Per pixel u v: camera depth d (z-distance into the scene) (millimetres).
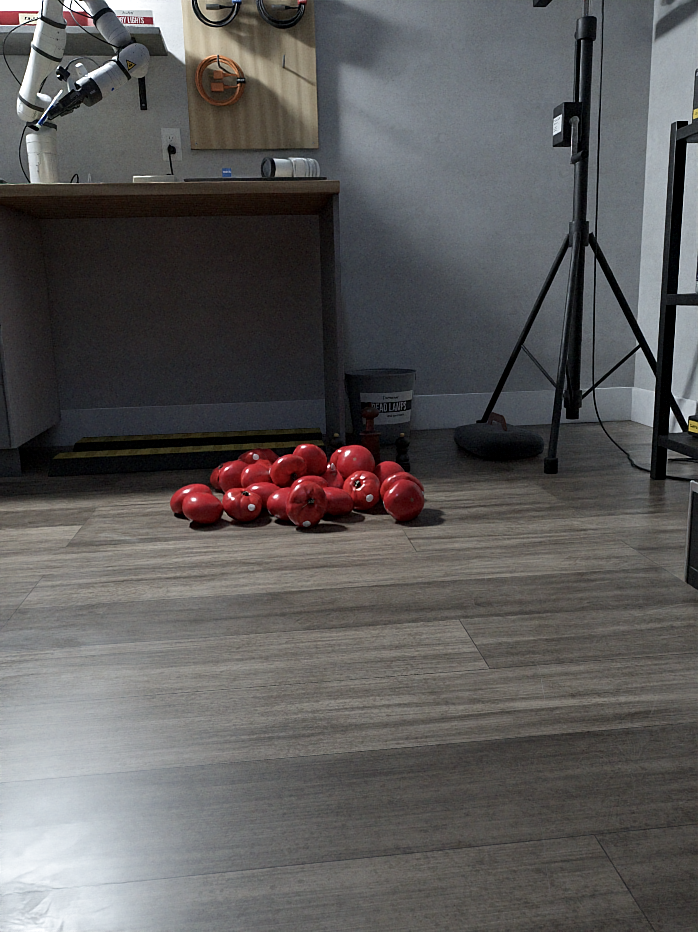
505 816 807
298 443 2676
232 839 783
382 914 683
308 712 1020
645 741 934
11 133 2778
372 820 806
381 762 906
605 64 2953
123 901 706
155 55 2768
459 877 724
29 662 1186
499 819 802
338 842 775
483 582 1465
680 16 2754
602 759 900
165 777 889
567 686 1069
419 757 914
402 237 3005
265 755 926
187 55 2769
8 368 2399
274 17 2775
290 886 718
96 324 2948
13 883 732
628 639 1209
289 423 3096
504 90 2932
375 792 852
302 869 739
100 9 2340
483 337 3123
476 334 3117
